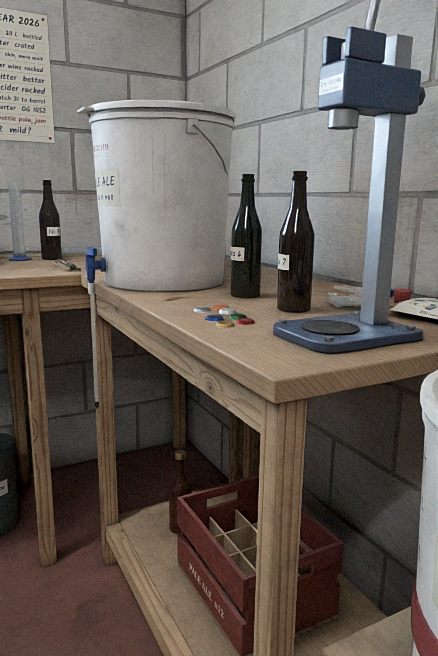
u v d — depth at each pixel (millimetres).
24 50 1821
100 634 1369
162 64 2058
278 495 688
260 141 1689
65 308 1483
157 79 2061
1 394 2031
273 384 627
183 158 1129
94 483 2087
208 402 2225
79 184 2004
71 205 2006
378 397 1324
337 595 1233
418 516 1245
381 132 784
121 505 1941
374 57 713
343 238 1381
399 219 1208
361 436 1394
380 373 705
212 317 921
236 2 1729
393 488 1309
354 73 703
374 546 1392
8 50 1798
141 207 1149
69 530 1792
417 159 1147
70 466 2216
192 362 893
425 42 1101
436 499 546
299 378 640
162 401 2373
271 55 1586
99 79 1959
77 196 2010
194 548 1427
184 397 2337
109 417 1520
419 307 954
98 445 1552
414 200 1165
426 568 580
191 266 1202
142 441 2367
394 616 793
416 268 1179
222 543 1361
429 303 963
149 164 1121
